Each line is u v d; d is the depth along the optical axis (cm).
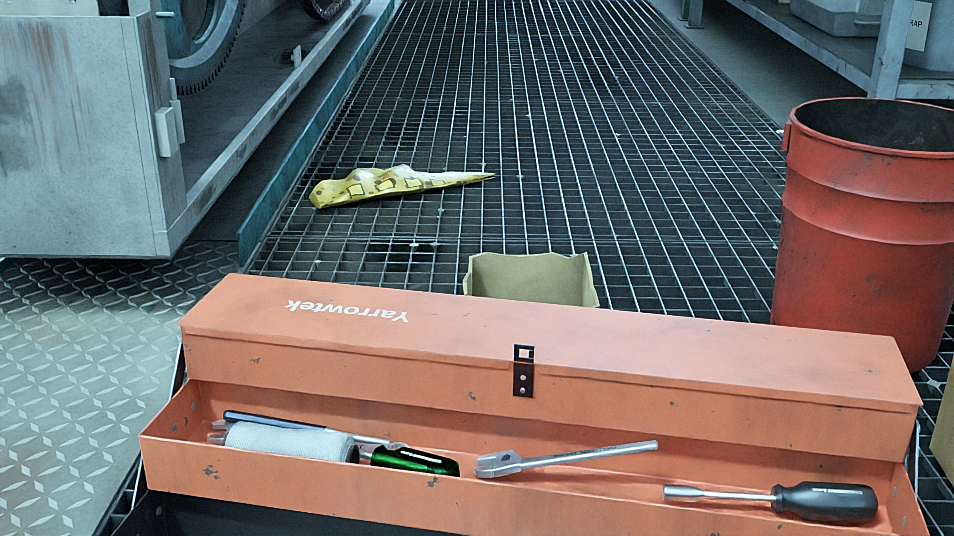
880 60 172.0
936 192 103.2
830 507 67.7
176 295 133.6
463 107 231.7
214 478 70.5
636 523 64.4
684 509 63.1
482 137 207.5
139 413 105.6
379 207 166.7
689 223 162.6
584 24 343.5
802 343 73.0
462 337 73.4
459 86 253.4
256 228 150.6
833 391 66.5
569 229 157.6
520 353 71.2
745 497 69.3
